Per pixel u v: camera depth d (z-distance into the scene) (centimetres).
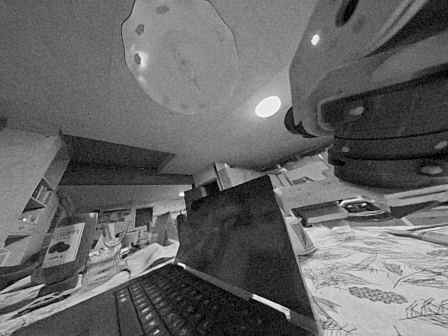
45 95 102.6
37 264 70.6
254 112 171.2
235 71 47.1
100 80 100.1
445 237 20.6
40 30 71.1
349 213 92.7
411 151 7.4
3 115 111.1
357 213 88.0
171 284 21.7
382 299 12.7
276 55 107.9
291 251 14.7
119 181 248.8
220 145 241.6
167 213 68.3
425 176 8.2
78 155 212.3
